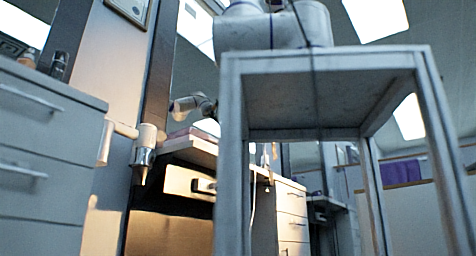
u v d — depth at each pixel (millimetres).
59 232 671
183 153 1198
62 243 671
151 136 1192
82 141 770
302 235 1776
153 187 1326
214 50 830
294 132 960
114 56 1336
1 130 613
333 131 953
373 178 892
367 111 852
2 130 614
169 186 1183
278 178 1659
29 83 683
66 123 744
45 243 639
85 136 780
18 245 594
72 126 756
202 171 1367
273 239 1537
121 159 1253
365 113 864
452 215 472
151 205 1297
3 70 640
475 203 1253
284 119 900
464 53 3963
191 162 1318
